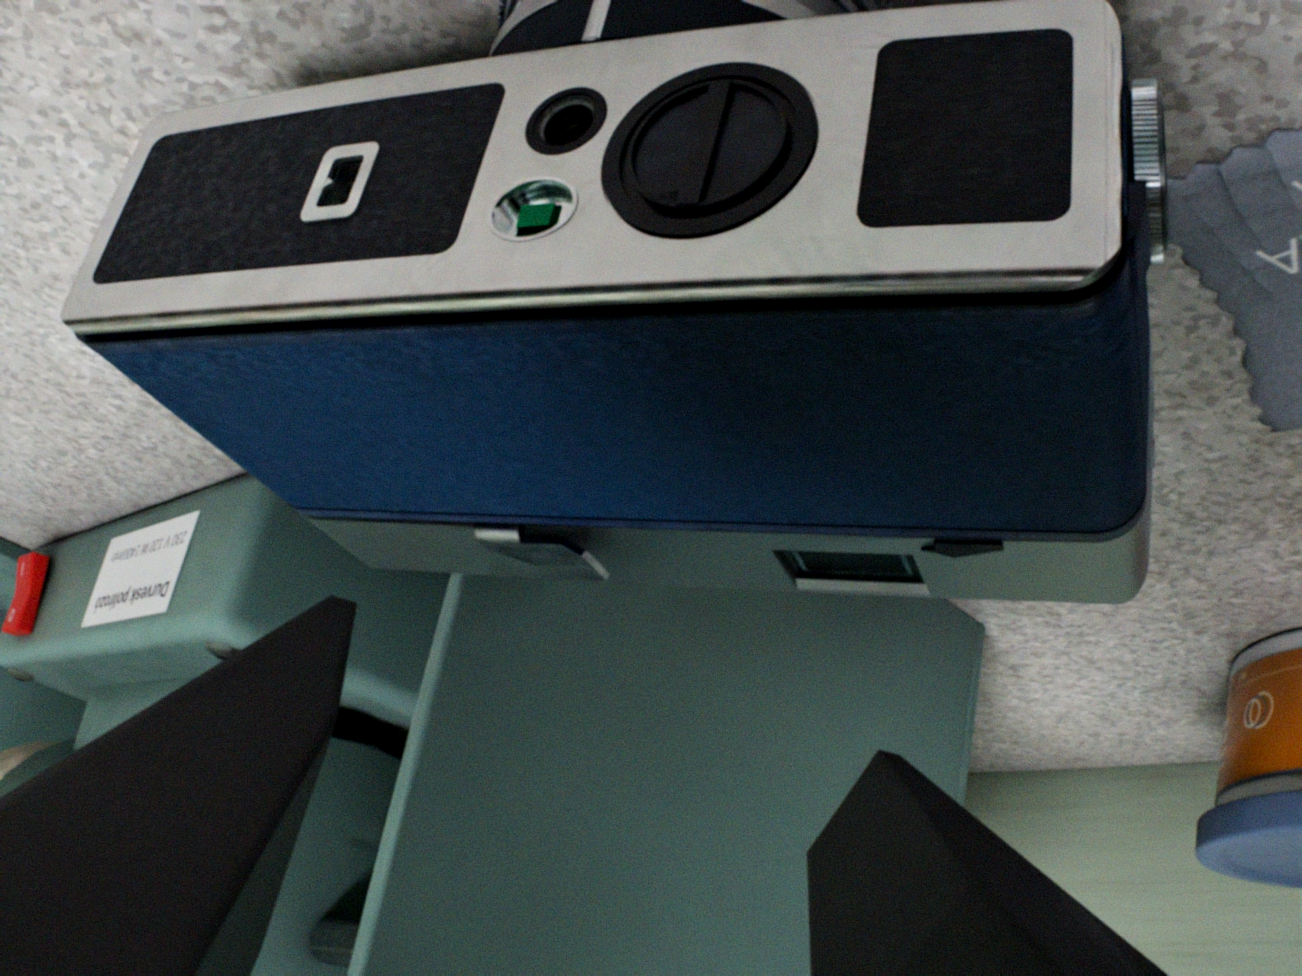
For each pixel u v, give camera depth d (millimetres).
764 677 253
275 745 51
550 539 162
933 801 72
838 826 80
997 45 108
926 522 139
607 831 219
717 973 231
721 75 118
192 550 318
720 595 248
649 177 115
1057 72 104
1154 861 392
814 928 78
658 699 232
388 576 327
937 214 102
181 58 176
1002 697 366
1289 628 281
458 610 205
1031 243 98
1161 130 100
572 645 220
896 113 108
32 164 208
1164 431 215
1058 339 102
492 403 133
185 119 148
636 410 128
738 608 251
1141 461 125
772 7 129
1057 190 99
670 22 126
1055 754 412
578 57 126
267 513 306
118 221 143
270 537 305
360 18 162
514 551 167
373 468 156
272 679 57
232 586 297
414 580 332
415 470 154
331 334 126
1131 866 397
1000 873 65
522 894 204
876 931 71
